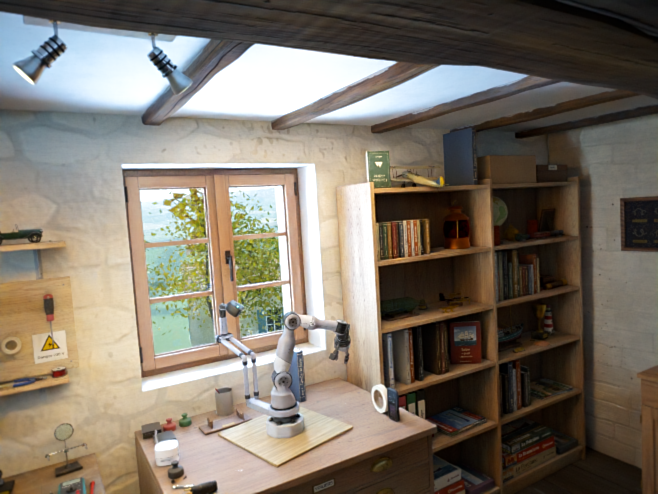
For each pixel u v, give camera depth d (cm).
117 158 198.1
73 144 189.5
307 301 265.8
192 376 222.4
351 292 245.5
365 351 239.4
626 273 301.2
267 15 23.0
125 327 201.6
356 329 244.6
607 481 292.7
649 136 282.7
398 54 30.2
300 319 189.9
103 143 195.4
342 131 252.0
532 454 294.4
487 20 25.3
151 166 213.1
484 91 193.9
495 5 23.3
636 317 298.7
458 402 299.1
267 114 215.6
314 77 161.1
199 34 25.0
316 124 244.5
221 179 236.9
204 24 23.6
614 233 305.6
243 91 173.5
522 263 299.0
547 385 321.0
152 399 208.4
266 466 168.1
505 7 23.6
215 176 235.4
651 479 257.6
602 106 246.3
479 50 30.0
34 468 187.1
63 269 189.7
